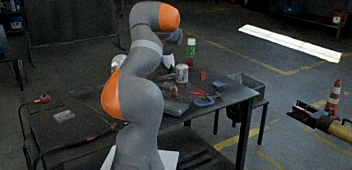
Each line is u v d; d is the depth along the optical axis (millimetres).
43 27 4769
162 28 1369
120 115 1153
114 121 1751
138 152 1211
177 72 2194
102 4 5107
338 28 6331
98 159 2434
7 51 3759
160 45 1291
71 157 1460
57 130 1660
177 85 2193
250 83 2910
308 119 2655
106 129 1677
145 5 1357
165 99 1915
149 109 1134
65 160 1440
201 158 2405
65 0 4770
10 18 5854
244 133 2213
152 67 1269
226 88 2163
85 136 1556
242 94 2083
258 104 2745
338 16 6472
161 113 1187
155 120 1169
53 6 4716
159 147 2587
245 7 8942
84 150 1509
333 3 6993
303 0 7606
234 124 3247
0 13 5682
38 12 4659
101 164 2381
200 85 2199
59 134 1627
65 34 4975
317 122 2613
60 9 4811
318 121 2606
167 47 1785
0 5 6029
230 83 2239
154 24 1352
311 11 7489
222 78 2316
